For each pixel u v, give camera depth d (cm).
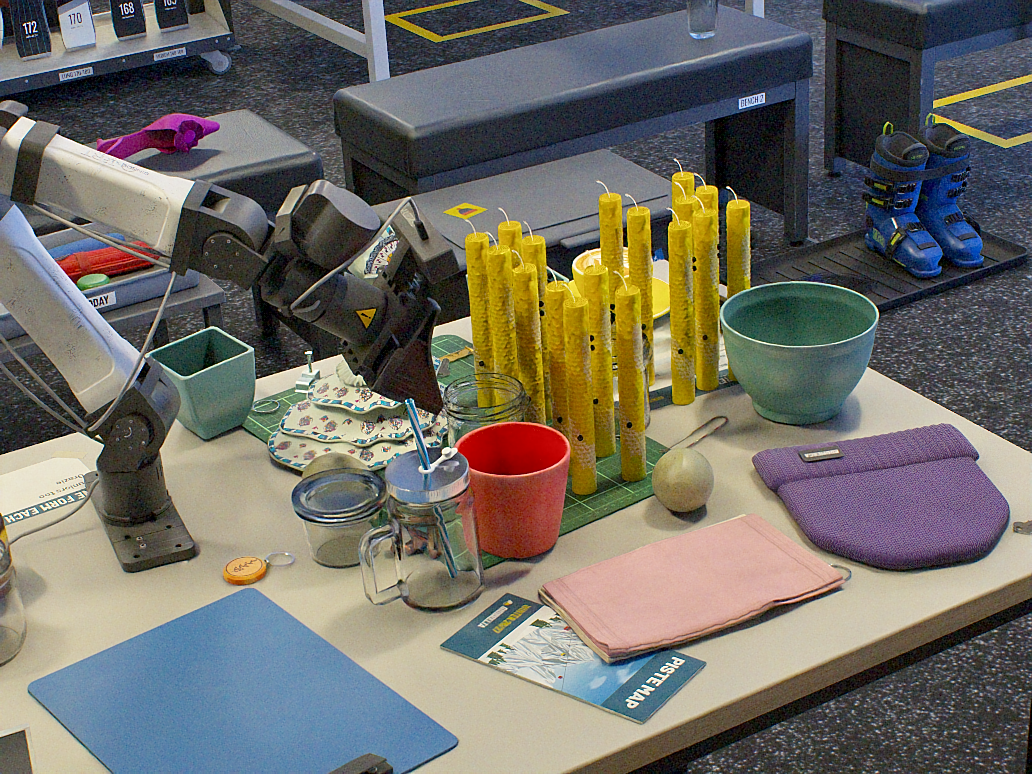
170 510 185.7
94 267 318.2
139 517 183.6
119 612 171.6
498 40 595.1
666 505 179.7
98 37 570.1
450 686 158.3
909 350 379.1
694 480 177.9
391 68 574.9
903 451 184.7
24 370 395.9
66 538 184.2
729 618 162.7
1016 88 522.2
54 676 162.6
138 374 179.1
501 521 172.7
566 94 382.1
